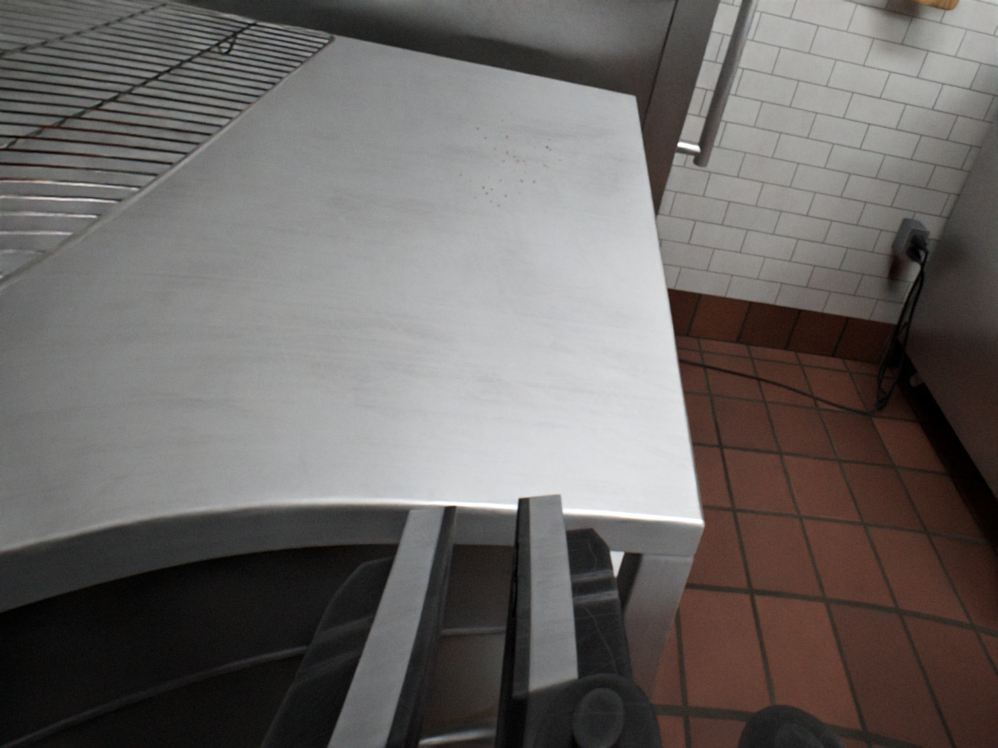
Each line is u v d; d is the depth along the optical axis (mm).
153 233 371
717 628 1219
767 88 1654
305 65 576
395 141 525
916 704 1236
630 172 578
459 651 393
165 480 262
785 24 1600
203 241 372
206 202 403
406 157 507
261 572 329
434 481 277
